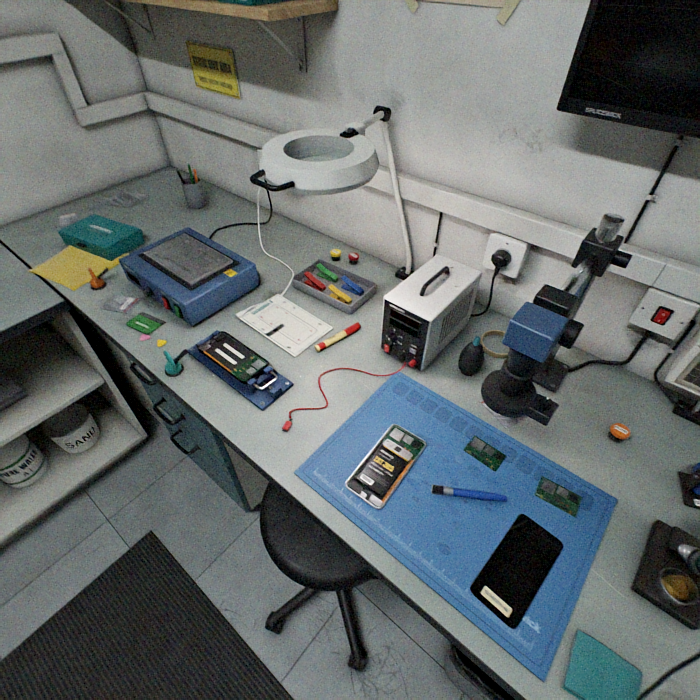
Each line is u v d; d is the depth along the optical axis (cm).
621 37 56.3
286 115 115.3
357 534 67.1
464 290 86.7
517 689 53.4
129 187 156.9
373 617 125.9
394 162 96.9
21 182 136.3
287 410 84.3
